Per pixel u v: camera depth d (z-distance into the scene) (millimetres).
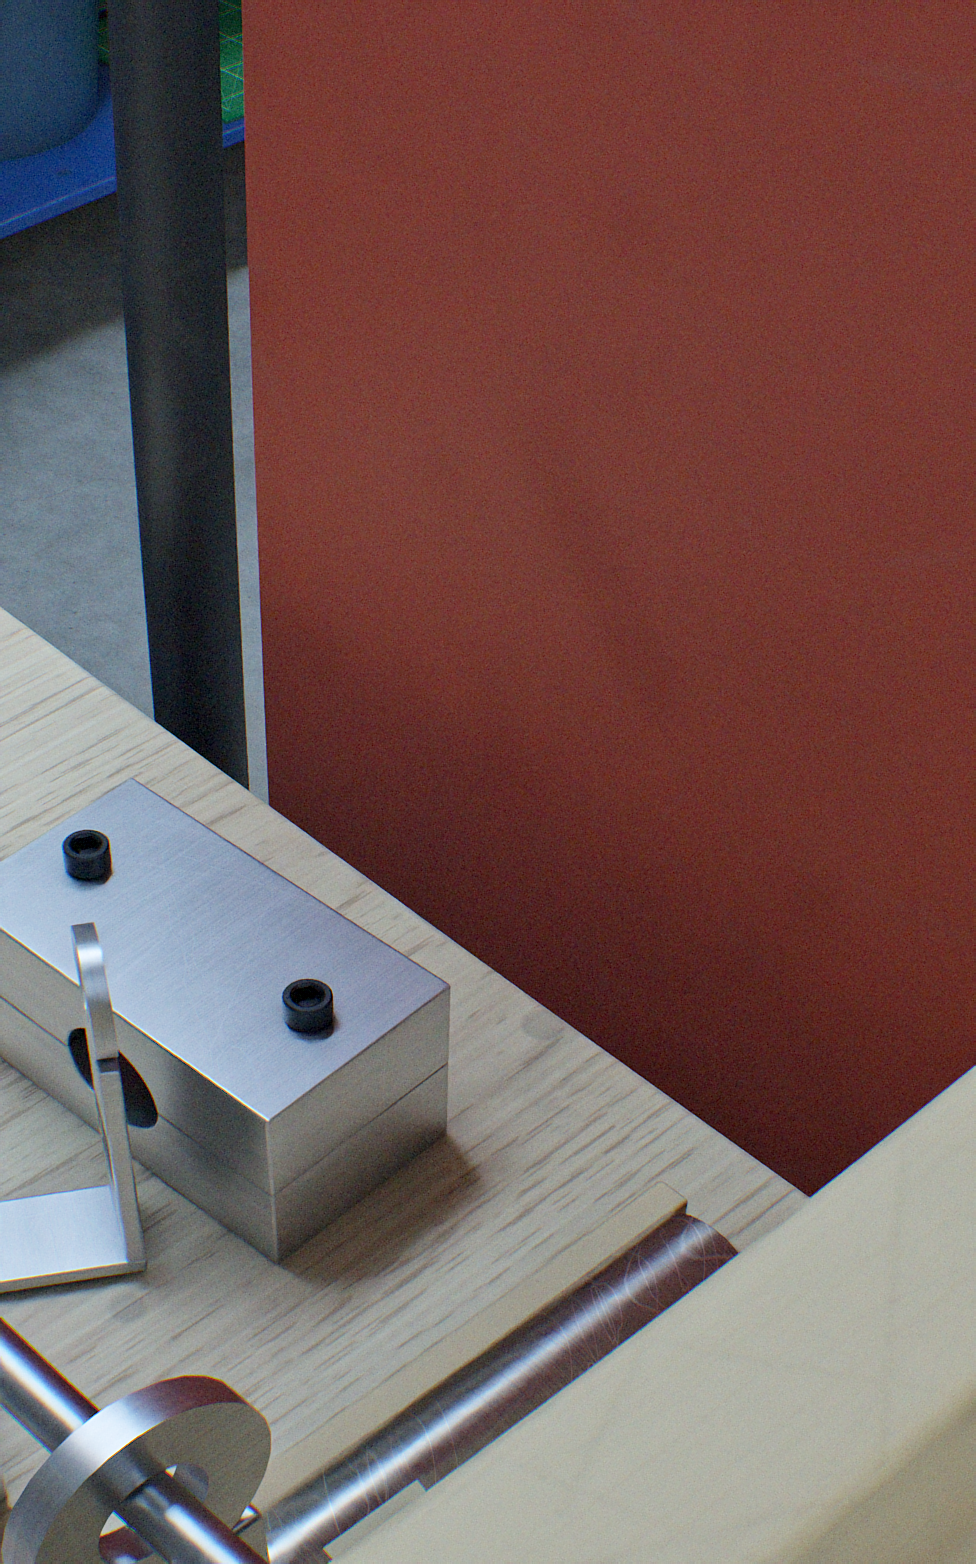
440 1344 477
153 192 580
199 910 516
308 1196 505
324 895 589
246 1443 213
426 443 569
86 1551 203
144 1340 495
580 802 598
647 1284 473
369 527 603
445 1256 514
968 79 406
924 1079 556
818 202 446
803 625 509
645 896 599
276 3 526
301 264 568
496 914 652
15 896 517
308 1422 482
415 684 624
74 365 2315
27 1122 536
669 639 543
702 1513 142
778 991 579
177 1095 496
